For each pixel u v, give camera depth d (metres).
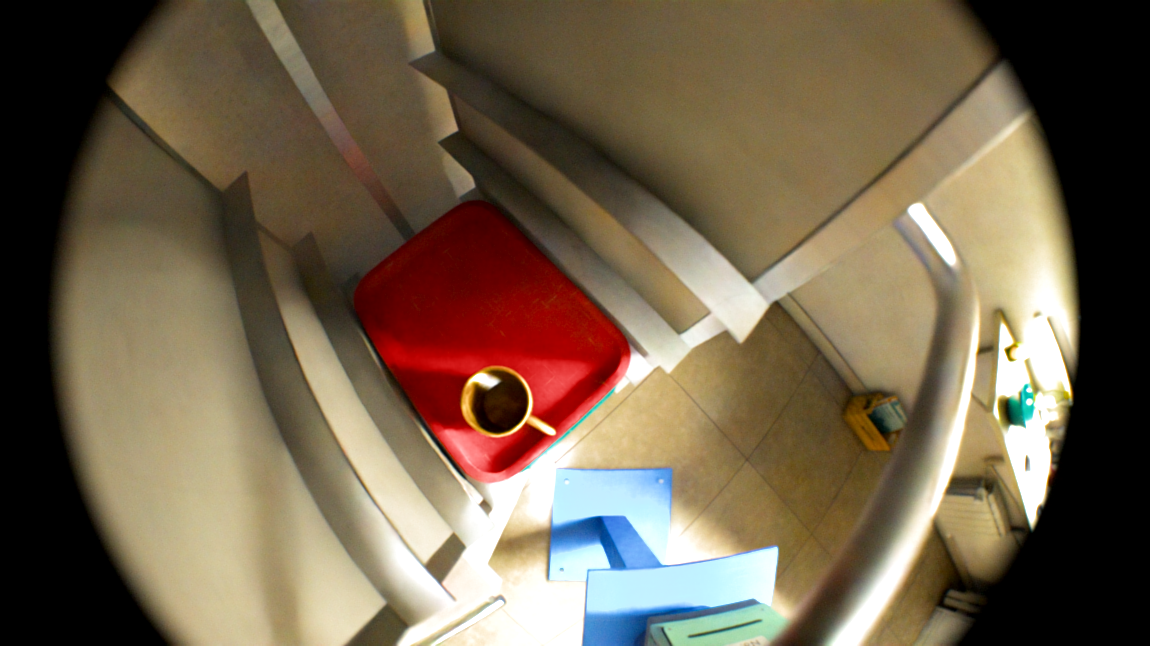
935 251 0.078
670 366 0.315
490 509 0.376
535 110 0.246
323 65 0.250
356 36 0.250
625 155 0.210
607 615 0.377
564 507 1.070
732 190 0.159
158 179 0.119
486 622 0.896
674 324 0.320
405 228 0.507
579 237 0.363
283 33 0.159
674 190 0.197
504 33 0.198
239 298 0.180
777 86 0.097
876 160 0.082
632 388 1.244
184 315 0.116
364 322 0.443
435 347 0.452
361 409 0.281
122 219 0.078
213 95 0.172
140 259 0.089
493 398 0.424
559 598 0.948
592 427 1.189
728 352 1.302
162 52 0.094
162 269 0.107
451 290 0.483
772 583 0.384
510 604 0.932
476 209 0.521
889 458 1.107
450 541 0.236
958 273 0.071
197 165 0.206
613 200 0.212
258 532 0.088
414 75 0.352
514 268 0.498
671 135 0.166
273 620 0.061
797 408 1.216
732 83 0.113
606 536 0.905
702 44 0.108
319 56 0.238
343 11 0.213
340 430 0.221
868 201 0.095
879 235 0.768
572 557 1.001
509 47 0.208
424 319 0.466
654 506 1.073
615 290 0.342
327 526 0.133
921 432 0.055
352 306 0.473
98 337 0.050
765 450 1.155
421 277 0.490
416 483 0.268
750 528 1.039
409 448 0.280
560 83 0.202
